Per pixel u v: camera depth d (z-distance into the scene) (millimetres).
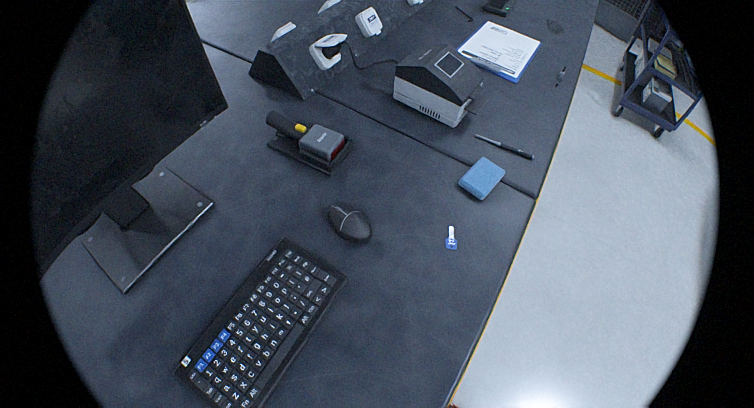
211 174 656
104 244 541
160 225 570
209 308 502
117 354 446
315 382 450
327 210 618
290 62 763
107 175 435
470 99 725
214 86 537
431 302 525
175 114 495
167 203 598
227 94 804
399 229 600
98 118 383
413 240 588
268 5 1100
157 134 483
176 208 593
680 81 1867
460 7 1142
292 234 586
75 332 454
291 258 542
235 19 1038
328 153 631
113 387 415
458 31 1032
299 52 779
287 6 1096
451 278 550
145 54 399
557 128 781
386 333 495
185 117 516
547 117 803
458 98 681
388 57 921
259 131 731
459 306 522
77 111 350
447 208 631
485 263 568
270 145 694
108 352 446
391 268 556
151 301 501
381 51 938
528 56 963
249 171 664
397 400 440
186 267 540
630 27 3008
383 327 500
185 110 509
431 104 742
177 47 438
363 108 789
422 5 1121
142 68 406
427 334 496
